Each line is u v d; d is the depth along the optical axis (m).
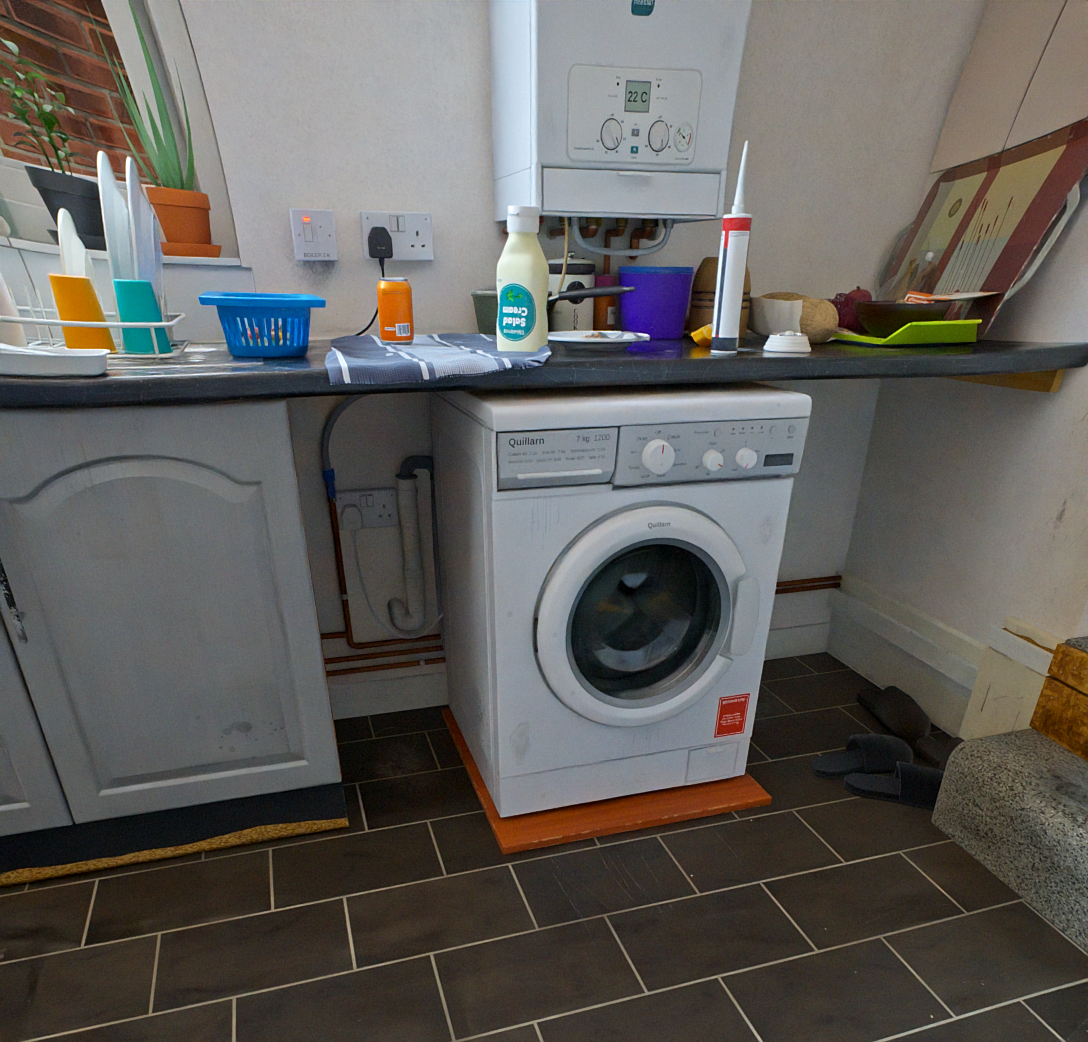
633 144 1.471
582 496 1.421
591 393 1.433
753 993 1.374
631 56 1.417
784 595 2.440
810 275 1.983
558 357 1.396
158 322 1.313
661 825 1.781
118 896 1.578
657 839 1.738
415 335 1.790
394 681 2.181
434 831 1.759
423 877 1.628
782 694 2.328
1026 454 1.788
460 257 1.741
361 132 1.587
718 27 1.442
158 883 1.612
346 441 1.860
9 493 1.218
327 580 2.006
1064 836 1.465
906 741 2.101
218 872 1.641
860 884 1.616
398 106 1.586
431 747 2.066
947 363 1.544
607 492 1.434
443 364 1.277
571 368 1.344
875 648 2.355
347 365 1.245
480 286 1.781
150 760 1.498
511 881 1.617
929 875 1.641
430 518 2.005
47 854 1.596
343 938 1.482
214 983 1.389
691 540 1.481
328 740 1.585
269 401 1.264
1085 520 1.681
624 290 1.591
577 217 1.616
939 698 2.142
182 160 1.700
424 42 1.561
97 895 1.580
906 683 2.254
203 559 1.351
